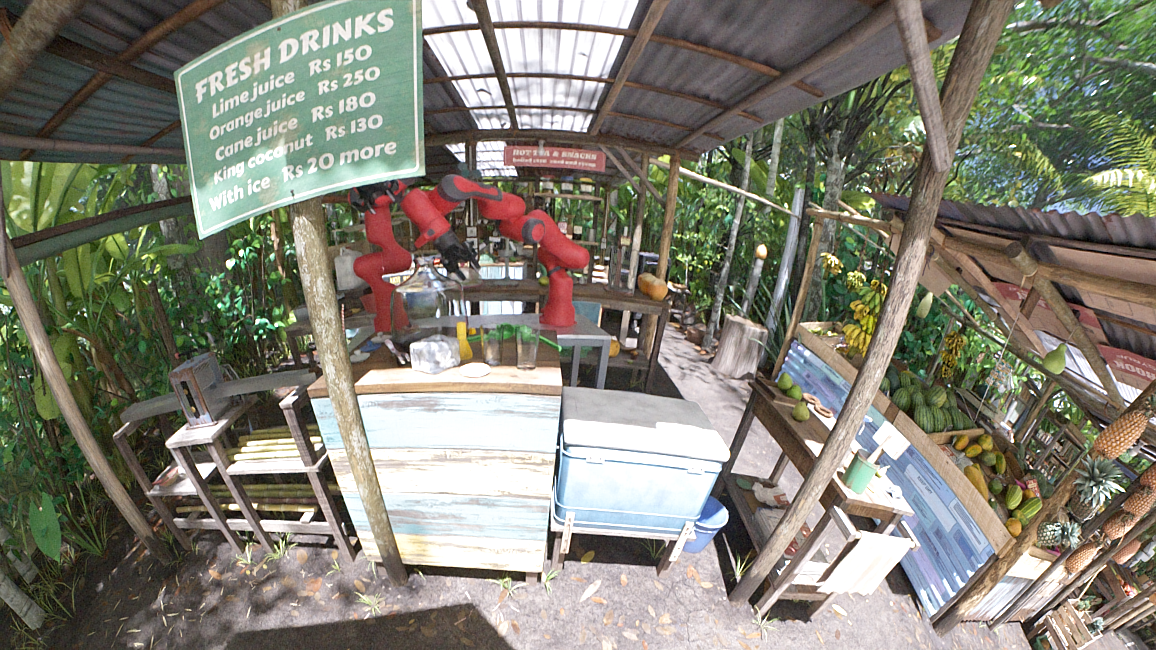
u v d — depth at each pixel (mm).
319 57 237
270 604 1533
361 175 491
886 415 1729
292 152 417
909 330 2839
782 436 1321
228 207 486
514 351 1099
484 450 1102
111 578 1600
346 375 902
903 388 1556
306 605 1536
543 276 2411
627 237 1956
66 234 499
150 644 1345
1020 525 806
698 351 4037
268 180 459
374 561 1705
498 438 1064
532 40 577
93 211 1899
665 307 2150
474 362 1030
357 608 1533
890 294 506
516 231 1087
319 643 1417
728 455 1119
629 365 2562
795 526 1135
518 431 1041
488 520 1320
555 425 1016
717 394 3110
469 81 948
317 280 686
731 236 2911
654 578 1649
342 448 1118
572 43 573
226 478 1334
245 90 253
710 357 3919
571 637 1454
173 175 1372
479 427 1040
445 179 753
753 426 2723
